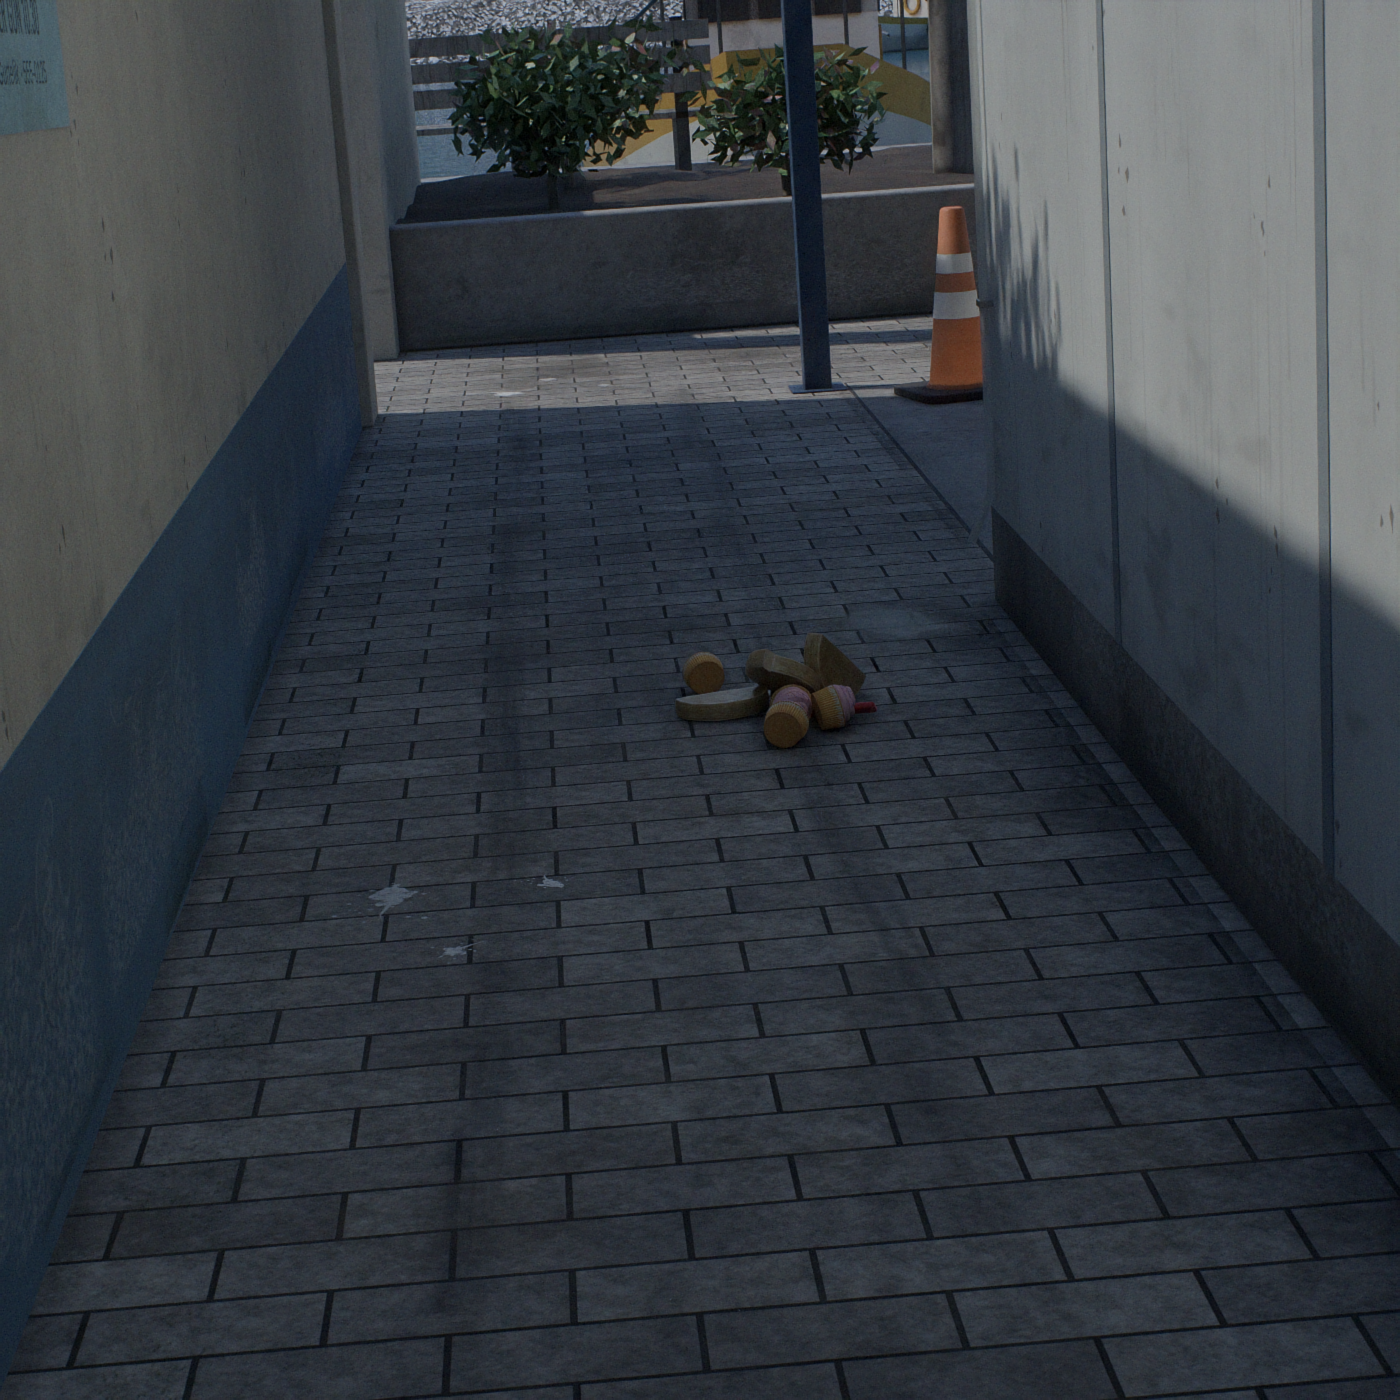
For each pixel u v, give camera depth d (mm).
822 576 5045
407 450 6801
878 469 6098
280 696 4428
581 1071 2800
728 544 5391
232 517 4234
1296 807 2854
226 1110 2762
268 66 5412
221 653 3974
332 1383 2198
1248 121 2830
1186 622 3297
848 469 6124
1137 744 3645
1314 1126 2551
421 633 4806
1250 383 2906
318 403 5933
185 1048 2937
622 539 5512
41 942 2525
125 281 3352
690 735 4032
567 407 7333
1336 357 2580
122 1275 2413
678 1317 2268
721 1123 2649
